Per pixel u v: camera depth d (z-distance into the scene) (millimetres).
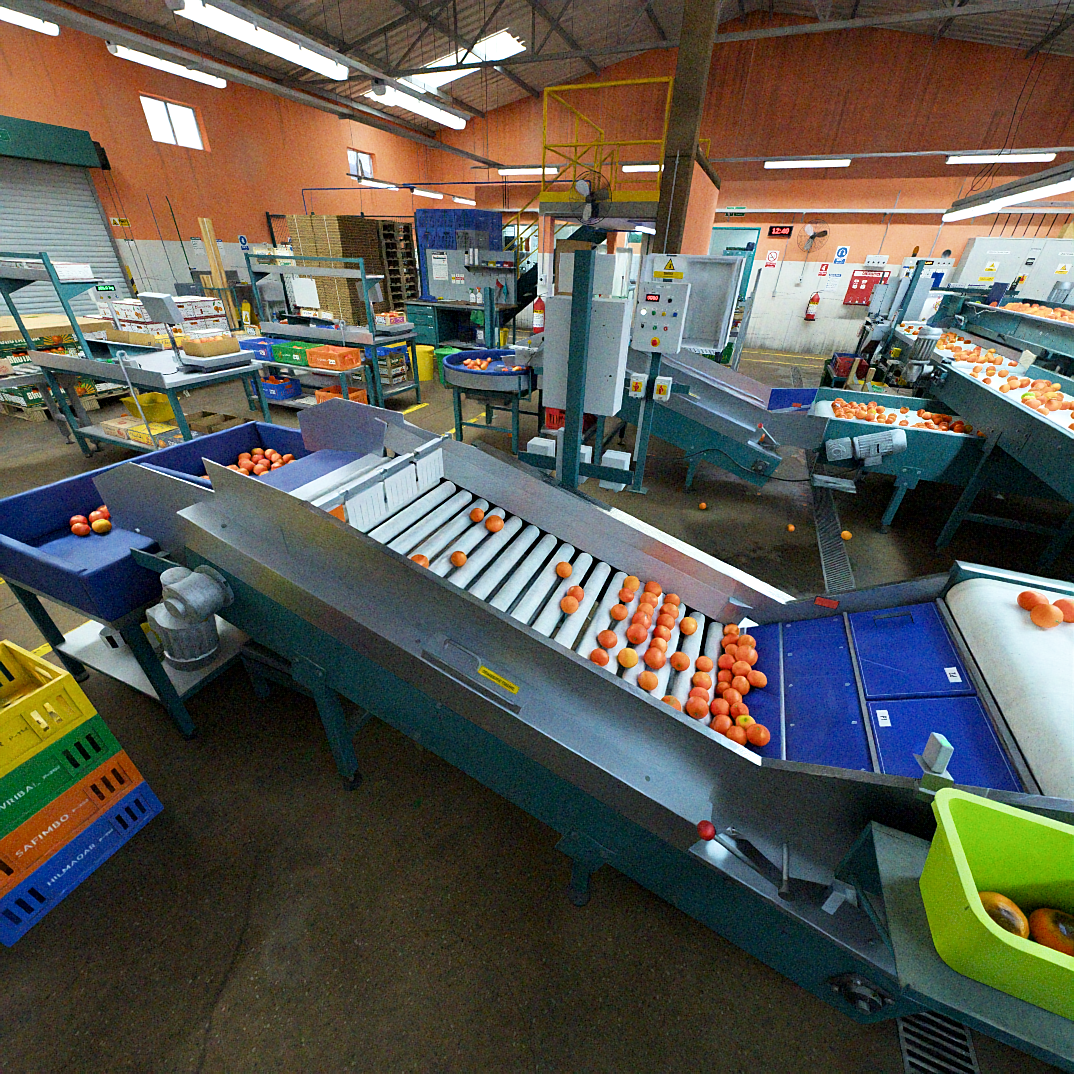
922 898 717
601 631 1433
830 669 1323
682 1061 1103
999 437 2606
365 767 1703
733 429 3387
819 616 1545
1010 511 3643
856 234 8509
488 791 1640
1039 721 926
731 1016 1171
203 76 5658
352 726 1563
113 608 1402
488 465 1778
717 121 11691
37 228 7221
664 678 1398
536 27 9772
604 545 1728
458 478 1838
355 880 1399
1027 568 2957
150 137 8280
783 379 7451
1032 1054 577
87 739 1402
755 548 3070
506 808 1592
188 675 1772
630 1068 1091
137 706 1898
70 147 7092
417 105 4171
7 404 4808
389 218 13735
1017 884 691
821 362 8800
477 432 4869
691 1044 1127
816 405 3837
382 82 3791
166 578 1208
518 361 3850
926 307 7442
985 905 674
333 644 1207
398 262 9153
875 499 3759
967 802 676
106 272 8083
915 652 1243
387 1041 1117
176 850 1454
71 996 1168
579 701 1034
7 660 1321
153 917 1309
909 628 1320
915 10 9101
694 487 3857
